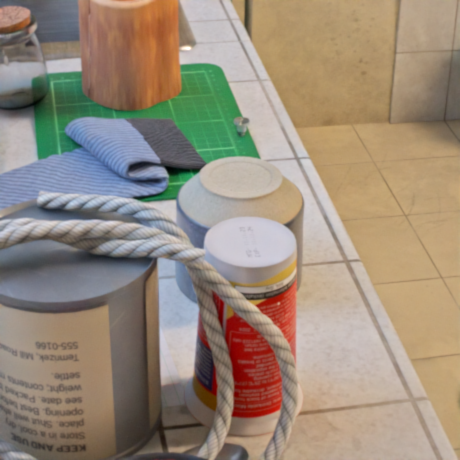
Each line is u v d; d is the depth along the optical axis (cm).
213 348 61.8
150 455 51.6
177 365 70.3
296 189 75.3
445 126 296.0
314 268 79.4
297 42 280.4
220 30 115.1
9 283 57.5
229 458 63.0
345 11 278.2
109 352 58.4
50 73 105.1
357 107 293.2
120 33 95.1
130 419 61.9
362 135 290.7
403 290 233.5
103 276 58.2
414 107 295.1
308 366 70.4
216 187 72.8
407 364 70.7
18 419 60.6
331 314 75.0
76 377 58.4
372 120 296.1
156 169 87.7
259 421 65.0
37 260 59.3
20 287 57.2
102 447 61.5
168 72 99.4
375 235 251.0
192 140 94.4
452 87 293.9
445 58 289.0
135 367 60.5
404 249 246.4
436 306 229.0
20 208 63.5
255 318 60.3
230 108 99.5
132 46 95.8
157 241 58.7
